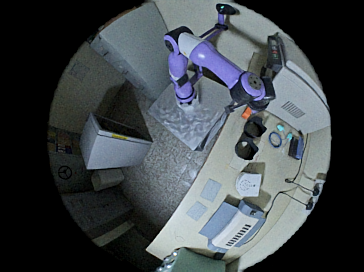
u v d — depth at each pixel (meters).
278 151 0.376
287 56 0.137
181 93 0.436
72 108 0.959
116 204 1.070
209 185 0.430
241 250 0.286
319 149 0.213
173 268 0.184
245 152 0.421
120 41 0.386
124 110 1.726
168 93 0.634
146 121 1.517
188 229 0.402
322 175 0.132
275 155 0.378
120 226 0.990
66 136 0.868
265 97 0.133
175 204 1.156
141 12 0.274
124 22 0.268
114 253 1.025
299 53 0.115
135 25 0.362
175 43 0.142
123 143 0.894
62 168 0.557
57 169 0.449
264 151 0.397
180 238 0.396
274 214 0.306
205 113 0.542
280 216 0.287
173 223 0.427
